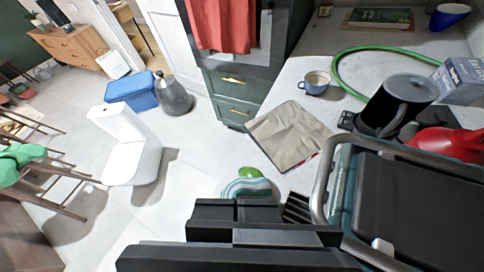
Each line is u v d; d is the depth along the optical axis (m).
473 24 0.613
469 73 0.436
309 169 0.430
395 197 0.129
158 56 3.010
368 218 0.124
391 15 0.761
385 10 0.797
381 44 0.691
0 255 0.989
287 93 0.611
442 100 0.473
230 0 0.627
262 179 0.328
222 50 0.804
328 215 0.166
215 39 0.789
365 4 0.912
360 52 0.682
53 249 1.282
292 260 0.063
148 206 1.369
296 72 0.674
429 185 0.130
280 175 0.434
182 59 1.806
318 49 0.745
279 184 0.420
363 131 0.438
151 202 1.386
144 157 1.326
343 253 0.066
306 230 0.076
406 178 0.136
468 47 0.596
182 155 1.618
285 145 0.480
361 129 0.441
